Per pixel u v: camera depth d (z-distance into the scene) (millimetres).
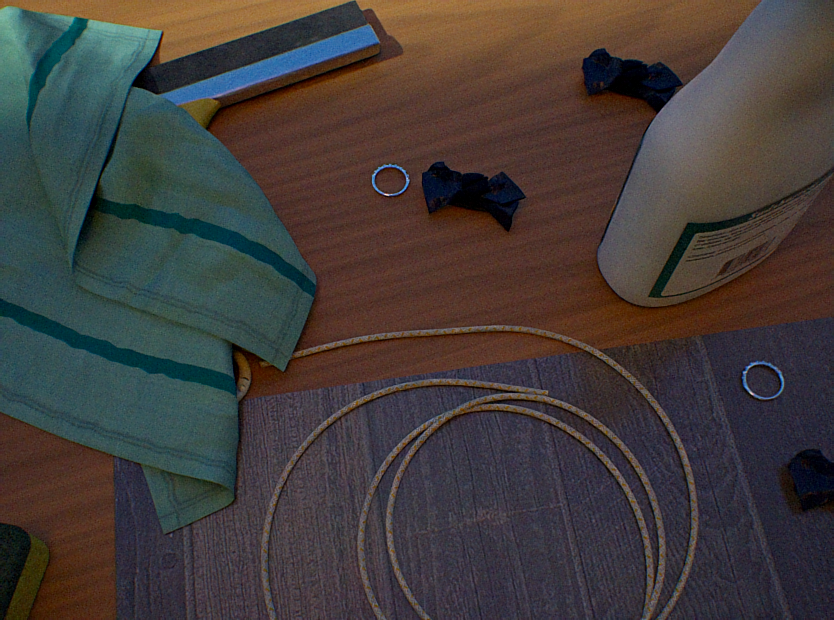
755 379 469
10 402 456
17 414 453
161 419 448
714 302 488
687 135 381
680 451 449
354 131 528
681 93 389
